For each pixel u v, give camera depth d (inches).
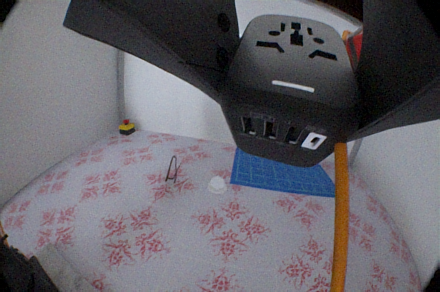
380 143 16.81
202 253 9.88
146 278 7.15
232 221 13.15
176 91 27.52
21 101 7.15
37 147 11.63
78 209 10.51
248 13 18.69
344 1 16.70
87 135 22.67
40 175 12.12
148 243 9.85
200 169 20.72
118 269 7.07
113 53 23.17
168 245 10.08
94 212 10.97
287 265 8.88
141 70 26.63
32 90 8.69
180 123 30.33
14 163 7.06
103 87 23.97
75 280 4.32
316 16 15.80
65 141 17.50
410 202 7.69
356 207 14.35
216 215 13.68
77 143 20.39
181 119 29.91
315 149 1.99
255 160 24.48
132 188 15.34
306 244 10.55
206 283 7.64
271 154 2.93
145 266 7.99
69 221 8.84
